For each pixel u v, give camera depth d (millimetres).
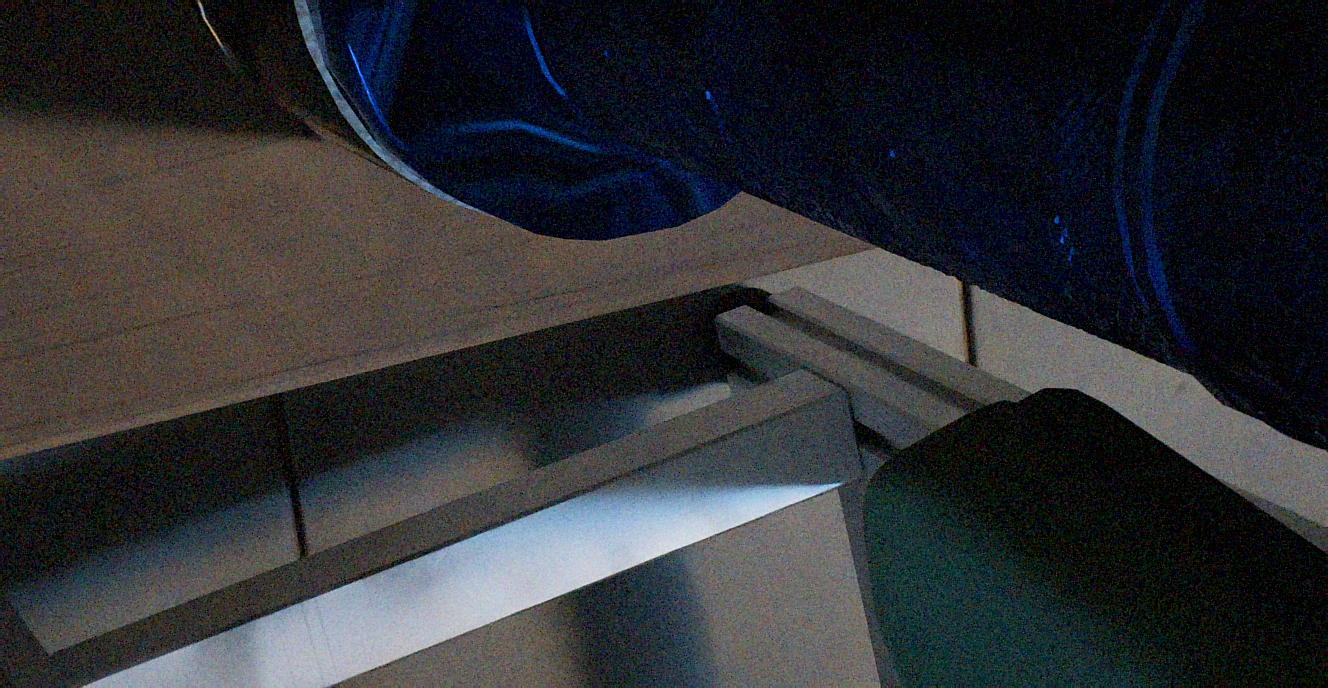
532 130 224
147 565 1187
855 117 164
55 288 261
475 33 219
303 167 267
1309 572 137
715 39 179
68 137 258
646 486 1106
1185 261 135
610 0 193
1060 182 145
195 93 262
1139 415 1356
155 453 1178
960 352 1313
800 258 289
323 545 1214
